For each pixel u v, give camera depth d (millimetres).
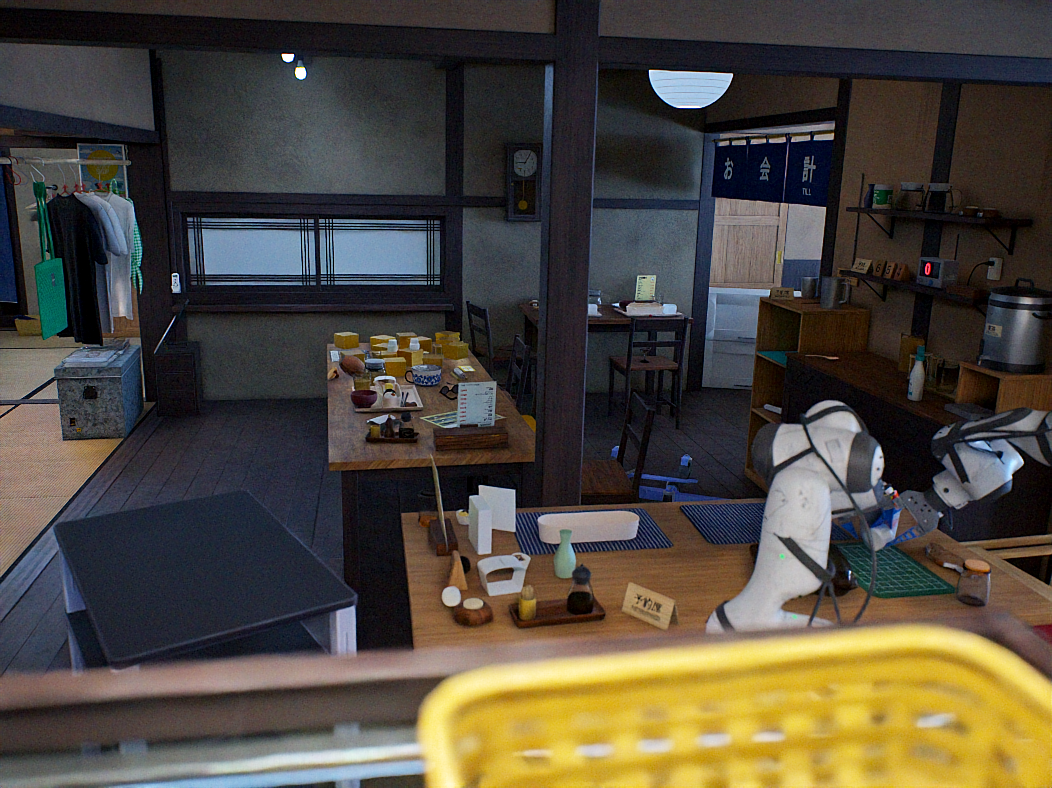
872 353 4377
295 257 6316
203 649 1632
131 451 5226
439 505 2260
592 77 2472
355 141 6150
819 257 8189
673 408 6002
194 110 5934
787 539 1449
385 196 6257
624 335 6814
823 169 4969
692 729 359
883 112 4279
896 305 4204
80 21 2232
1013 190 3428
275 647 1645
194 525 1745
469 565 2119
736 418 6245
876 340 4376
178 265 6150
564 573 2099
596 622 1904
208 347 6321
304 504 4481
